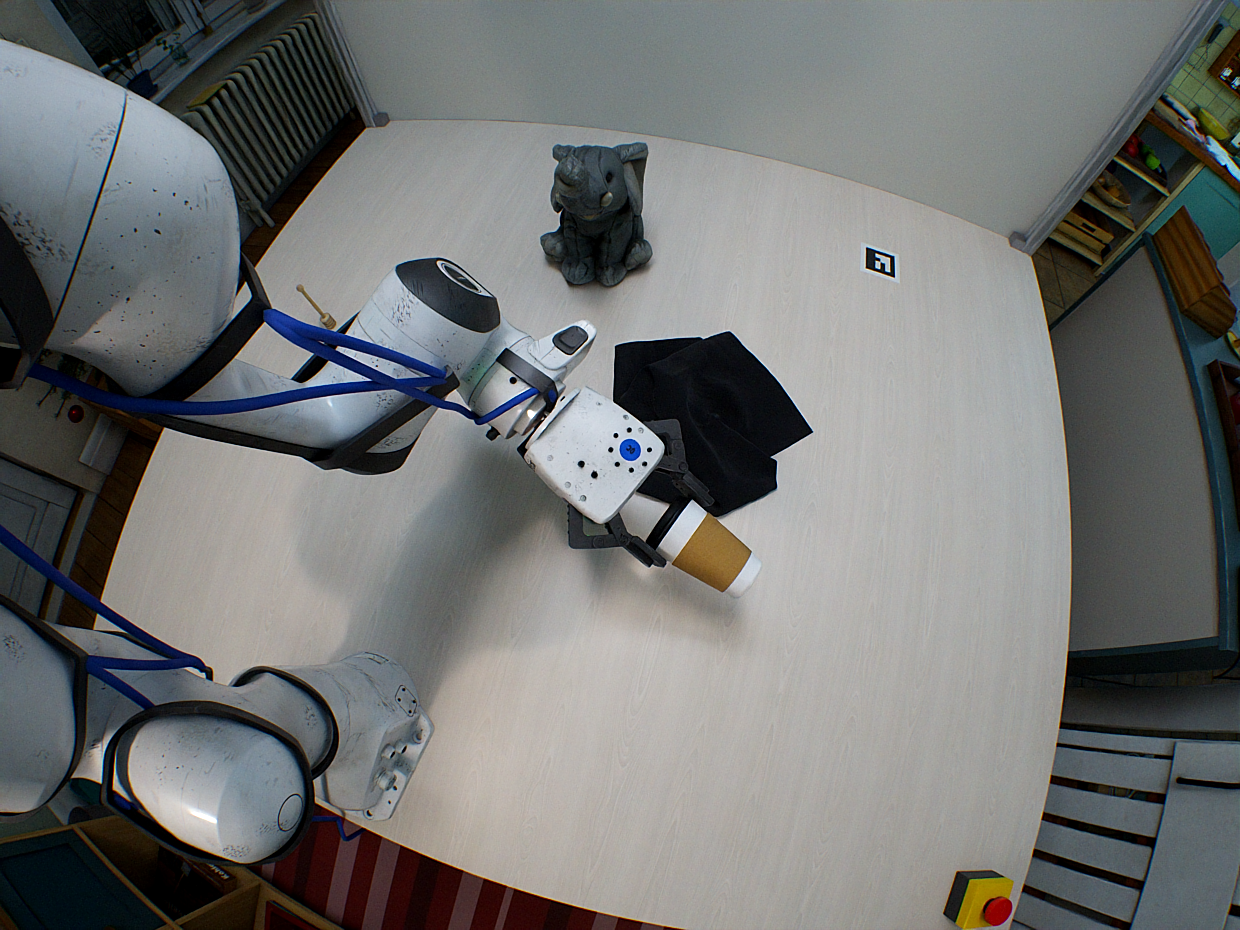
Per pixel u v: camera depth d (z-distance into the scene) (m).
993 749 0.521
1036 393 0.705
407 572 0.603
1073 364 1.114
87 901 0.452
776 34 0.628
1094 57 0.424
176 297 0.138
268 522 0.621
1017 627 0.577
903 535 0.624
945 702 0.547
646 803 0.514
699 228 0.801
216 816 0.179
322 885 1.016
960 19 0.487
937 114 0.662
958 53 0.542
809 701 0.554
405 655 0.567
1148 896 0.372
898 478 0.651
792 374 0.704
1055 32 0.426
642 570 0.608
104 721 0.183
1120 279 0.919
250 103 1.430
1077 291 1.797
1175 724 0.733
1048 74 0.495
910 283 0.773
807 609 0.592
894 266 0.785
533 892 0.472
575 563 0.611
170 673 0.235
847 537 0.623
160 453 0.657
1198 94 1.040
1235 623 0.477
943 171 0.764
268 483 0.641
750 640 0.580
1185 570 0.620
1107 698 1.008
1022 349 0.736
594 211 0.595
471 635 0.579
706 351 0.686
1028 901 0.581
